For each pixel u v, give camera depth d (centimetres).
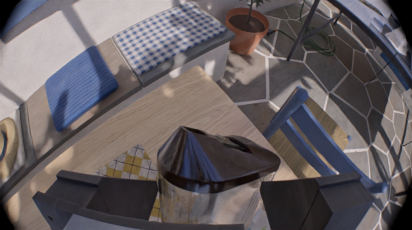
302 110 40.7
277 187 11.2
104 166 43.0
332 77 151.1
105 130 46.9
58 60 87.2
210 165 12.4
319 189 6.3
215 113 49.5
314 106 85.3
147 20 104.7
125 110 49.3
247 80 144.6
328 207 5.4
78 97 79.9
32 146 73.0
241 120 48.9
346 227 5.5
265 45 161.7
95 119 83.9
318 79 149.3
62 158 43.0
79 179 6.7
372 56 173.0
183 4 112.1
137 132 47.0
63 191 6.0
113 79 84.4
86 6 75.3
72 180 6.6
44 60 79.2
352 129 129.8
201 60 108.1
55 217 5.0
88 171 42.2
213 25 104.5
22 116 79.7
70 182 6.7
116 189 8.2
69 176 6.7
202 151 12.6
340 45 172.4
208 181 11.9
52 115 76.0
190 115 49.1
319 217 5.9
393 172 111.7
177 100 50.8
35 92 86.6
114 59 94.8
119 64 93.3
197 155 12.4
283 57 157.0
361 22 73.5
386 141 125.0
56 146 75.6
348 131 129.1
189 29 102.8
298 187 8.2
